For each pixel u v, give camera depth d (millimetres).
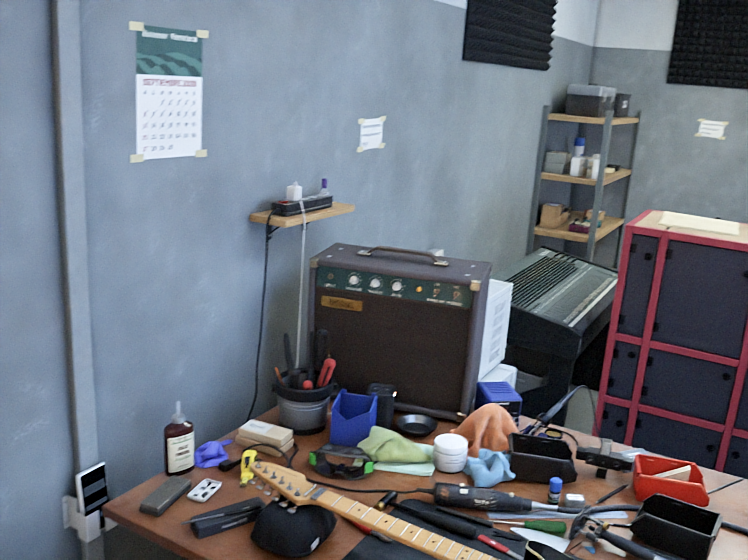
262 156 2033
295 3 2028
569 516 1631
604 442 1780
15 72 1337
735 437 2783
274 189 2110
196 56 1737
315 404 1899
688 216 3000
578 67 4683
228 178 1926
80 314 1549
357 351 2079
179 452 1672
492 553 1482
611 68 4890
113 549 1803
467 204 3440
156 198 1714
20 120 1366
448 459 1770
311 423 1913
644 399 2936
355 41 2333
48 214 1462
